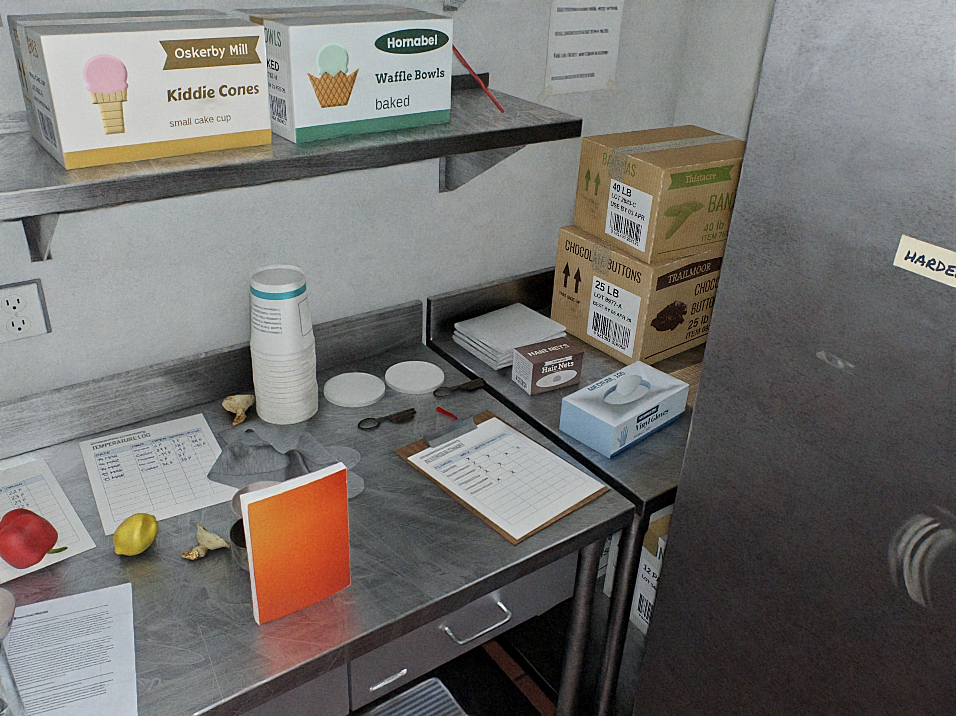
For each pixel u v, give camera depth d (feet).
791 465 3.716
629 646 6.518
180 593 3.887
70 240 4.543
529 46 5.768
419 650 4.200
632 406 5.085
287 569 3.678
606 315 6.031
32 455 4.758
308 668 3.598
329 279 5.612
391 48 4.327
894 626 3.483
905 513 3.313
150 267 4.863
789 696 4.071
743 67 6.253
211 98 3.909
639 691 5.080
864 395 3.334
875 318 3.214
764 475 3.858
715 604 4.340
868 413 3.339
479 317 6.207
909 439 3.221
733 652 4.318
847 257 3.247
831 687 3.841
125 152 3.779
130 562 4.048
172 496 4.492
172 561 4.067
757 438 3.838
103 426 4.983
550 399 5.552
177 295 5.032
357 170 5.390
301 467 4.643
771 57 3.303
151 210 4.729
